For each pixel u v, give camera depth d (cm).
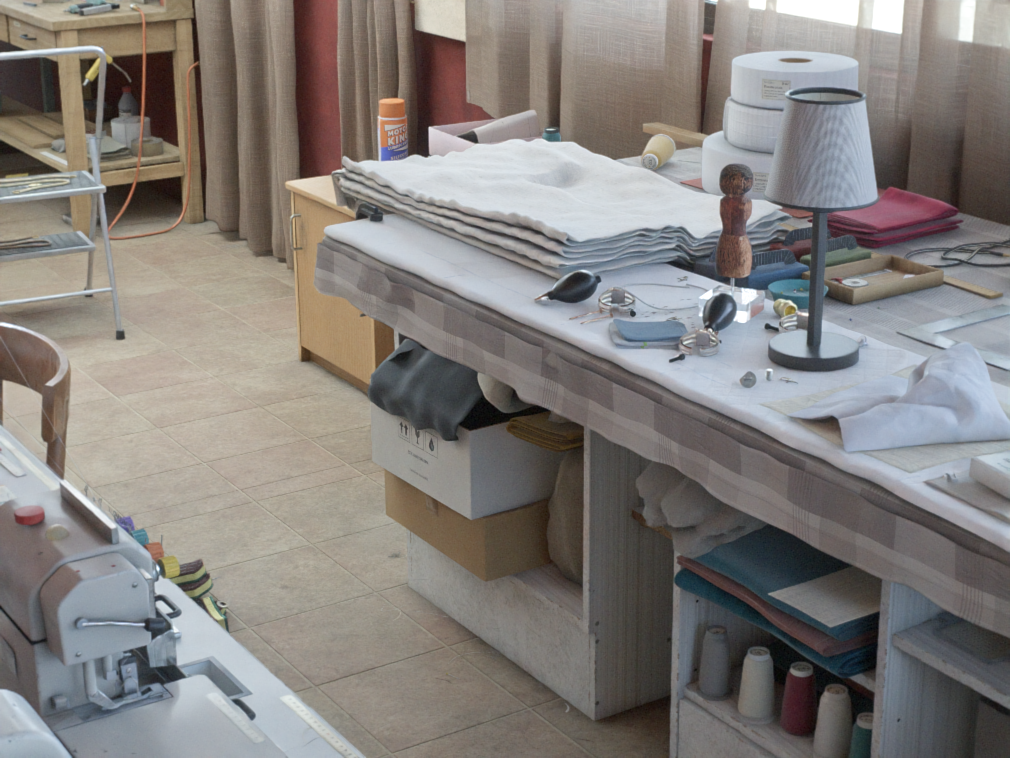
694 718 307.6
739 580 283.0
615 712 353.6
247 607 398.3
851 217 346.7
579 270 302.4
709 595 290.9
